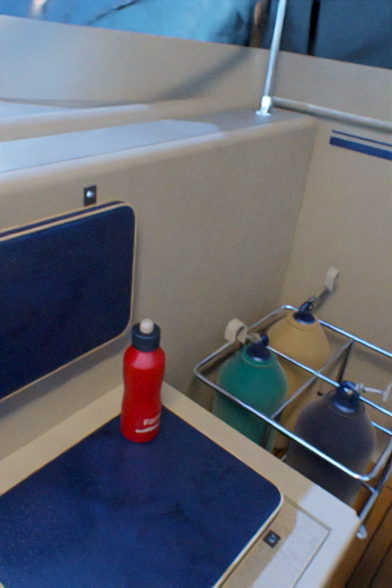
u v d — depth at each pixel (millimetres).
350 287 1444
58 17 1116
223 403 1222
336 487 1092
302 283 1547
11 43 1097
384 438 1531
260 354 1194
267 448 1270
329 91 1283
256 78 1382
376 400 1507
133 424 878
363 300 1431
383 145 1260
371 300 1415
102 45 1172
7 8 1083
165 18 1222
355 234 1383
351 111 1267
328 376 1594
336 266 1452
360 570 1242
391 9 1119
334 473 1072
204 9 1253
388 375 1454
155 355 827
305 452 1098
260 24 1314
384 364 1452
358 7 1162
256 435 1223
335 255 1443
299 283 1554
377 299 1402
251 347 1189
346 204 1373
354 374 1529
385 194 1295
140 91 1259
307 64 1293
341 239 1415
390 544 1307
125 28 1187
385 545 1303
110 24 1167
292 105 1364
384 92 1196
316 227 1455
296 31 1281
